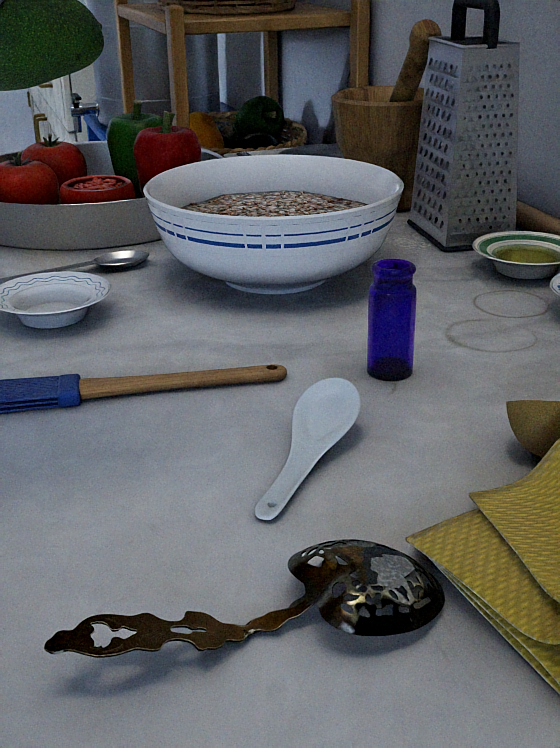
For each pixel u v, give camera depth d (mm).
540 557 453
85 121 2108
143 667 427
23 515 541
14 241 998
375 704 405
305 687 414
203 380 684
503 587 444
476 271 913
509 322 793
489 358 728
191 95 1893
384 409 653
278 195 963
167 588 479
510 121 930
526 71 1040
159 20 1357
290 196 956
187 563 497
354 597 470
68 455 603
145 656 434
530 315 807
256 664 428
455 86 916
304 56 1683
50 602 470
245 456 598
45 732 393
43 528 529
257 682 418
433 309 823
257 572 489
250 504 548
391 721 396
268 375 691
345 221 784
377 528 524
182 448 608
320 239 784
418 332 777
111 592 476
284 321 804
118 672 425
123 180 1043
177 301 851
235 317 814
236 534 521
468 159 935
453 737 387
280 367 698
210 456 598
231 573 489
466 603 464
